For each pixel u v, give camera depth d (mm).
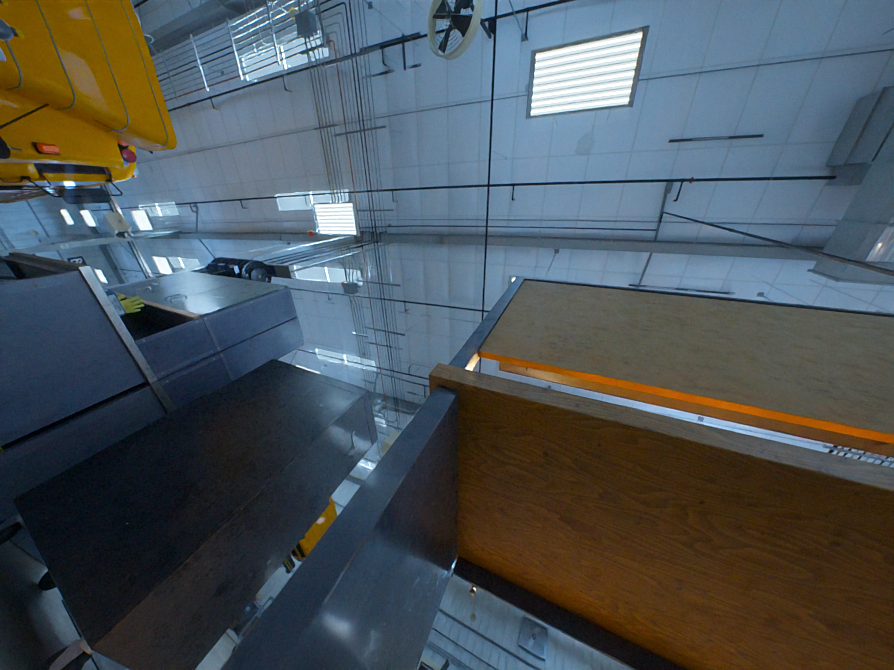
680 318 792
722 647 537
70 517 1094
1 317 1211
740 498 394
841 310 794
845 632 408
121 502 1153
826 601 401
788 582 415
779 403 465
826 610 407
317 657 264
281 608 256
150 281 2931
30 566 1309
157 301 2283
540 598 751
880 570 349
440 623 10097
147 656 884
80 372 1468
